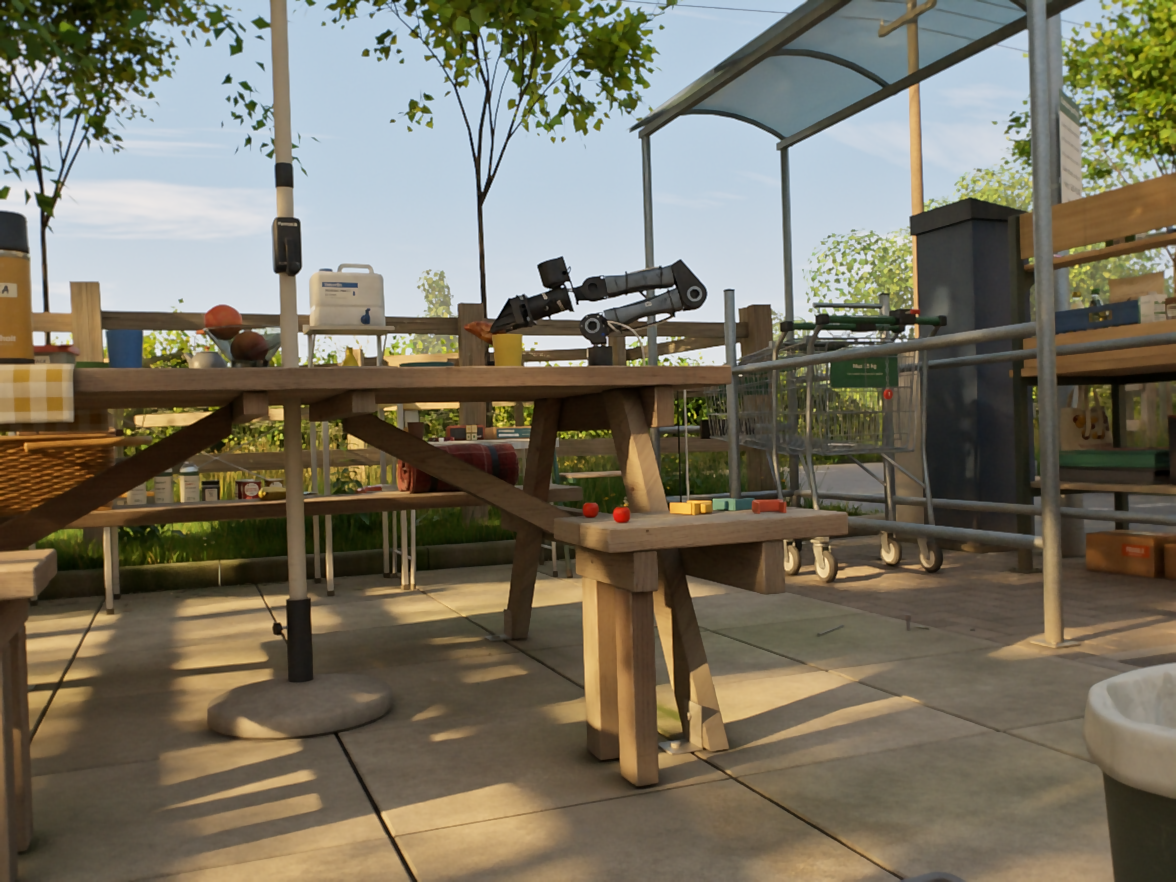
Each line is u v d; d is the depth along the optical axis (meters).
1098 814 1.578
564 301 2.554
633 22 6.641
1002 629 3.014
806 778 1.782
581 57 6.592
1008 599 3.527
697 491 5.958
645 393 2.258
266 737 2.113
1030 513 3.890
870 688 2.384
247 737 2.122
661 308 2.549
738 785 1.760
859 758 1.880
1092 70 10.644
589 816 1.639
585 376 2.138
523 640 3.076
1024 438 4.154
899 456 5.424
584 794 1.738
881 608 3.426
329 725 2.141
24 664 1.586
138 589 4.390
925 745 1.944
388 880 1.421
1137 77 9.528
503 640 3.116
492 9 6.744
